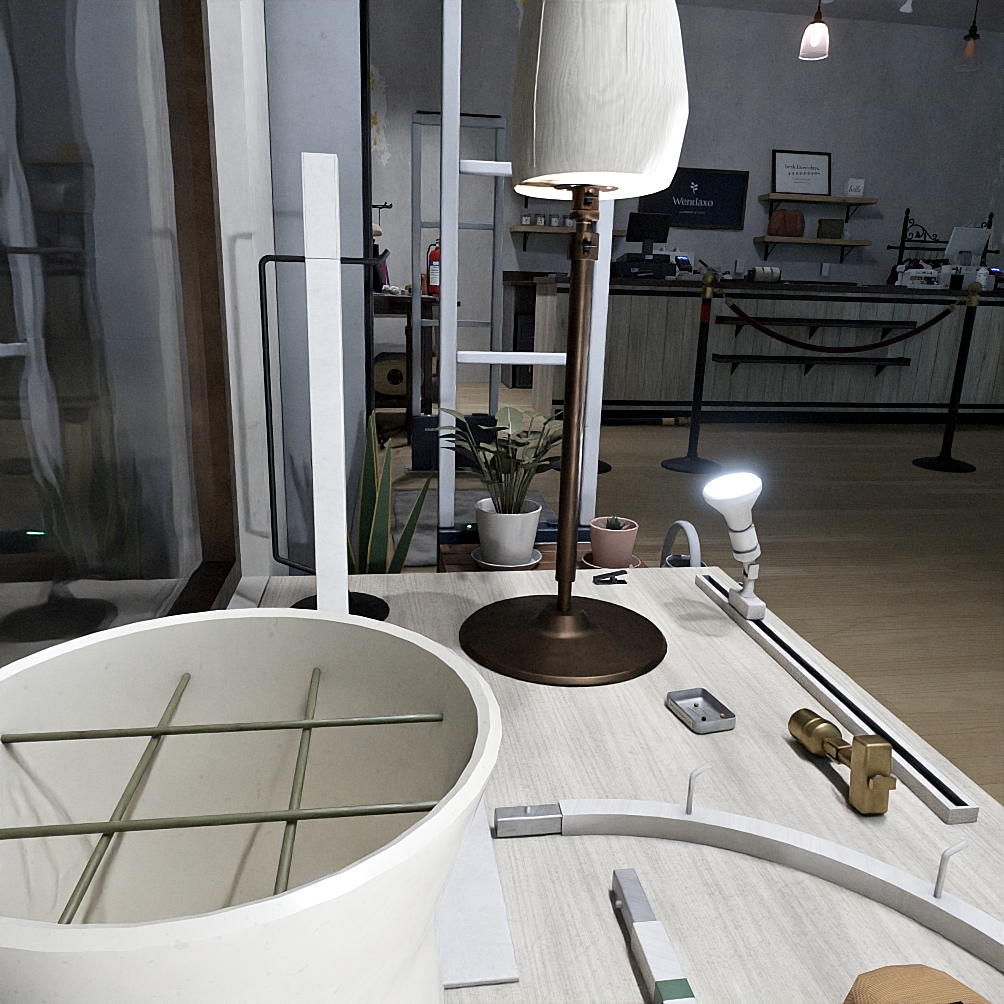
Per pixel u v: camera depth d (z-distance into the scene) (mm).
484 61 6687
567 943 690
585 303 1143
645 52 931
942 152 7454
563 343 5103
